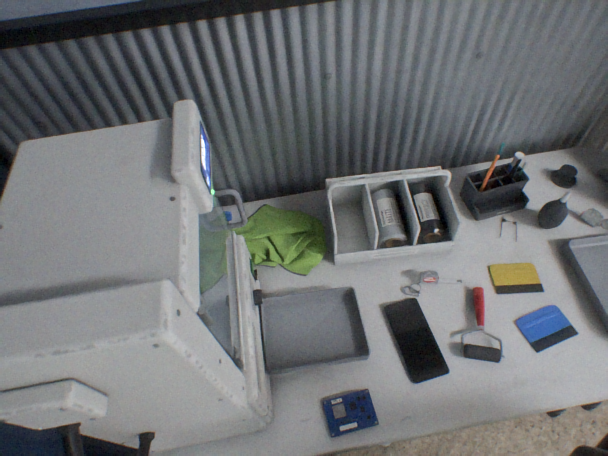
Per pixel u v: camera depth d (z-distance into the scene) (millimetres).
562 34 831
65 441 393
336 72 815
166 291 335
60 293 385
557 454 1366
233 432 698
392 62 813
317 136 941
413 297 879
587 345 801
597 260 899
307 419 756
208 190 493
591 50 870
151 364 359
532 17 785
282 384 793
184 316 361
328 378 795
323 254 931
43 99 753
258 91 823
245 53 746
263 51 750
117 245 412
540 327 822
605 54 893
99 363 337
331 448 727
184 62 743
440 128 992
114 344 314
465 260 921
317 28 735
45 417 358
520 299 862
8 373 322
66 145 499
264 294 903
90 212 438
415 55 813
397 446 1406
